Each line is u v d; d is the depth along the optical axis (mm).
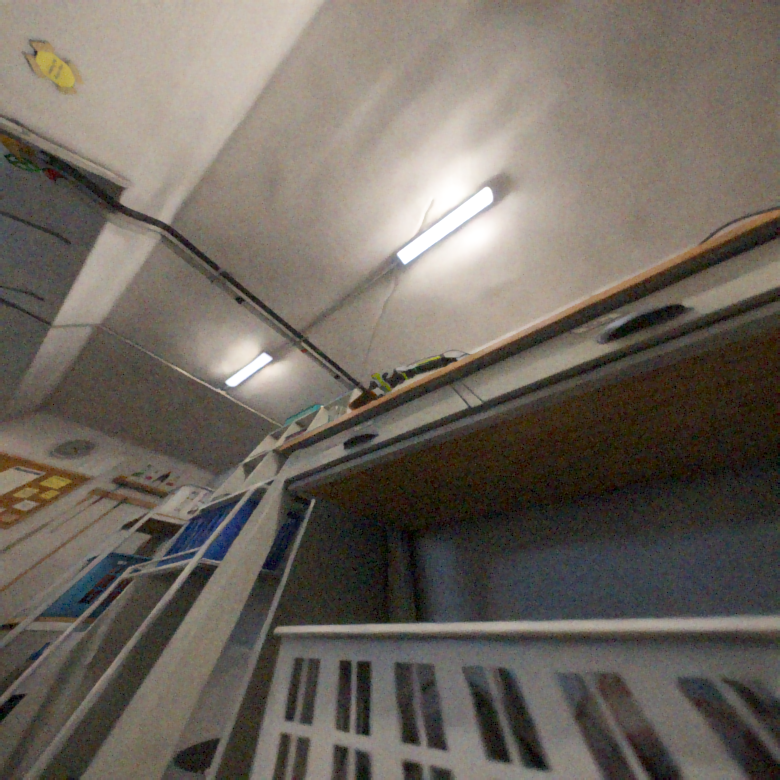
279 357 1729
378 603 545
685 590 354
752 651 120
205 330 1580
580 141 973
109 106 700
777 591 315
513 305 1452
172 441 2480
